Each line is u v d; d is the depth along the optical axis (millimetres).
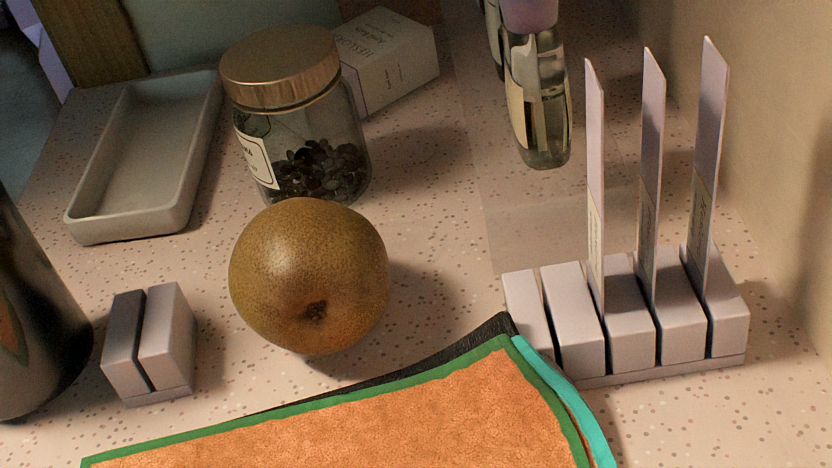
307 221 387
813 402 357
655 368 375
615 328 362
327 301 381
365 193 519
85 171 552
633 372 376
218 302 468
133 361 401
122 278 498
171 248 512
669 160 492
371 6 650
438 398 383
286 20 672
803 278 376
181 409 415
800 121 350
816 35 322
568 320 370
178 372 409
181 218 516
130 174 571
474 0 652
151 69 692
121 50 667
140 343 406
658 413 367
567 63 589
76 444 410
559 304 378
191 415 411
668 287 374
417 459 362
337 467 366
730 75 424
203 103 626
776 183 388
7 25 3005
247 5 661
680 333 360
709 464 344
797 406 357
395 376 402
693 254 368
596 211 339
